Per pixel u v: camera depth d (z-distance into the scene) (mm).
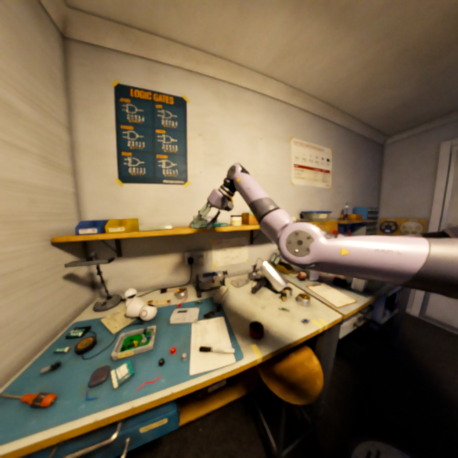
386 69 763
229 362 384
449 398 720
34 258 425
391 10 513
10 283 352
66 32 534
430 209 1278
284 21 572
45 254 465
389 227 1575
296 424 695
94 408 271
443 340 1089
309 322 529
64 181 566
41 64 451
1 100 342
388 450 462
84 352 396
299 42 655
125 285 778
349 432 644
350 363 1000
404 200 1464
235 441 643
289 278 935
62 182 555
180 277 891
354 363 978
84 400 283
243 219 930
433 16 518
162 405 333
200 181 862
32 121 428
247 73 825
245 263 1051
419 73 769
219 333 496
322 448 600
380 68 761
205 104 809
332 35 617
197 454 600
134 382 328
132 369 351
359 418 692
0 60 335
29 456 235
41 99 457
